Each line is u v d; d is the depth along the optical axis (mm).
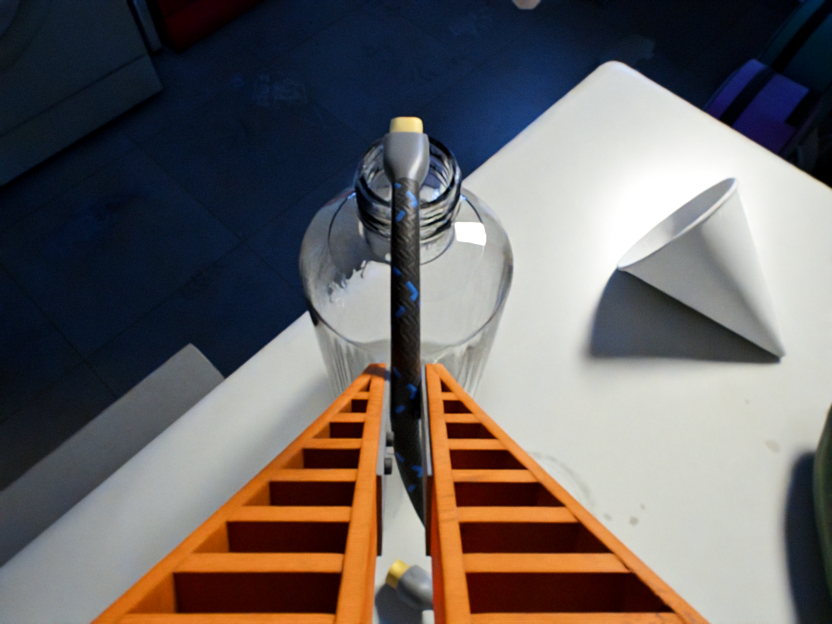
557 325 335
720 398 318
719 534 286
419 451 149
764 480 299
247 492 95
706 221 292
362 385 137
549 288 346
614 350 329
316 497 100
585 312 340
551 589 80
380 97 1589
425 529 106
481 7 1768
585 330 335
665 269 308
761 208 377
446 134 1536
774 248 363
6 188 1420
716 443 307
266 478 99
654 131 405
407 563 277
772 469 301
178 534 280
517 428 308
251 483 97
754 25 1764
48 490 301
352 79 1617
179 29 1597
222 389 315
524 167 387
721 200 292
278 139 1513
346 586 76
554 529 90
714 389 320
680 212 355
